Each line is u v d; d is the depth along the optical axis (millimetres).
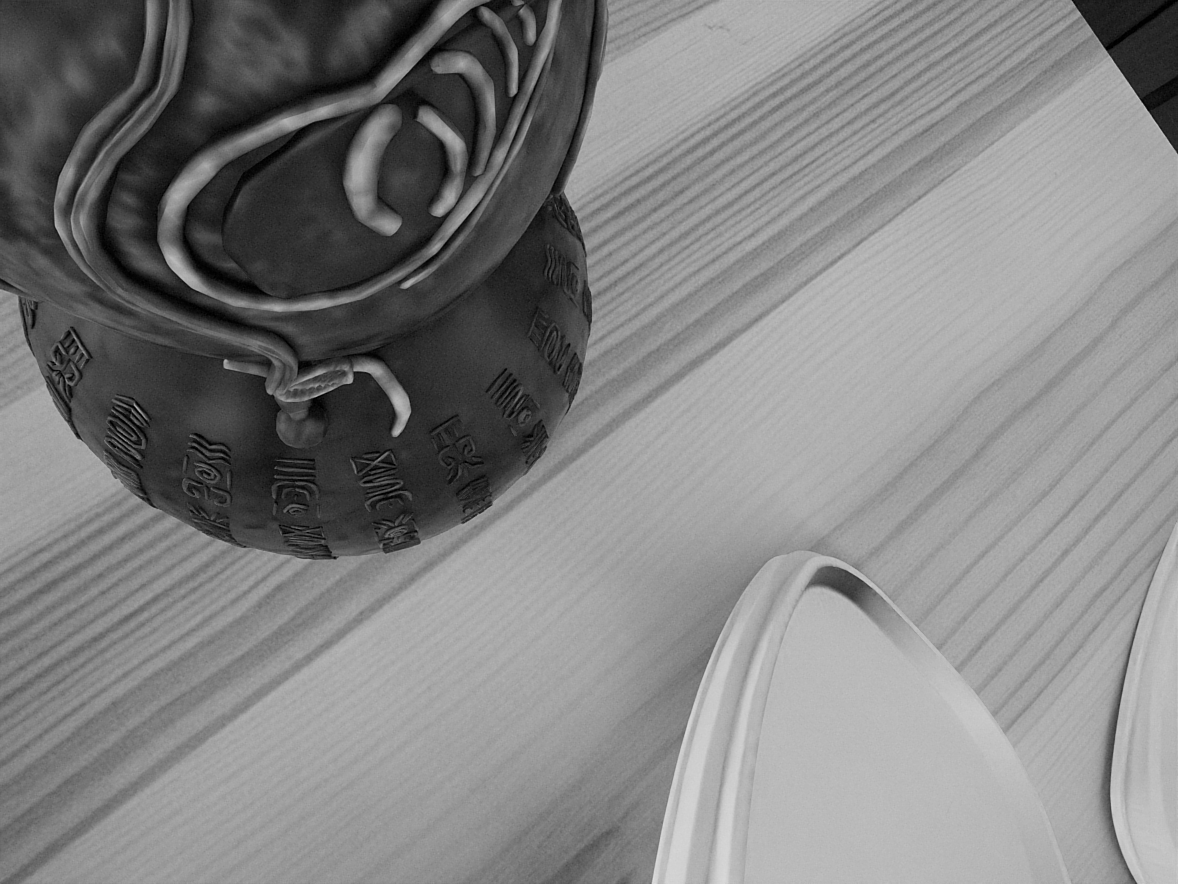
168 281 53
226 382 103
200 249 51
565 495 214
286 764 185
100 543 182
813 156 253
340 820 186
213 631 185
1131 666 253
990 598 246
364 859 187
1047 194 279
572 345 140
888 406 247
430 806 192
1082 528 260
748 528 227
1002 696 242
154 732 179
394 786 191
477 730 198
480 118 53
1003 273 268
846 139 258
